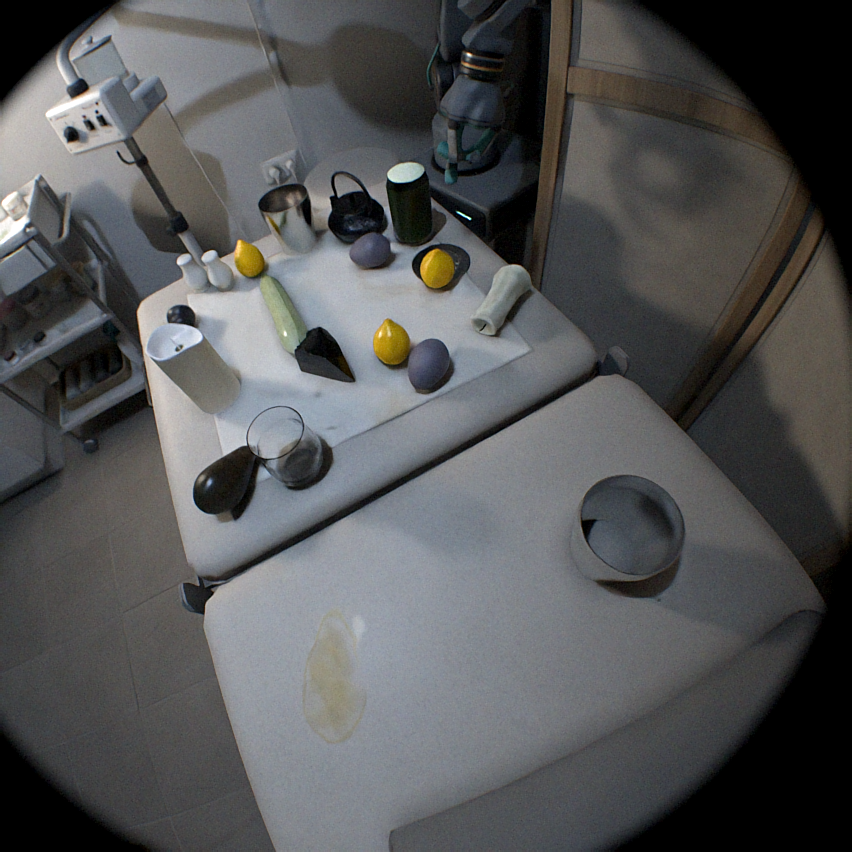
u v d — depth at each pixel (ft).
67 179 4.193
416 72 5.025
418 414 2.046
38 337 4.121
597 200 2.419
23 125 3.565
